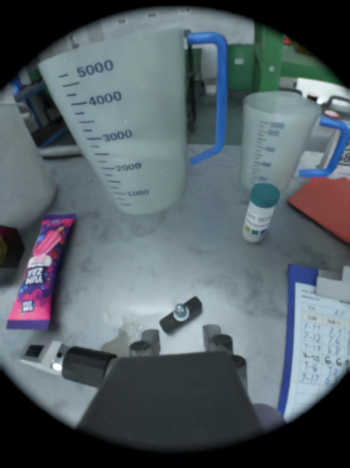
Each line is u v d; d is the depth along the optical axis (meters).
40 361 0.175
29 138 0.328
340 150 0.250
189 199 0.345
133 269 0.269
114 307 0.238
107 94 0.181
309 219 0.286
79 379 0.166
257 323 0.207
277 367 0.177
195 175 0.387
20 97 1.860
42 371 0.195
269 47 0.297
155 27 2.945
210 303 0.228
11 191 0.298
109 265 0.278
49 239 0.285
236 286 0.237
